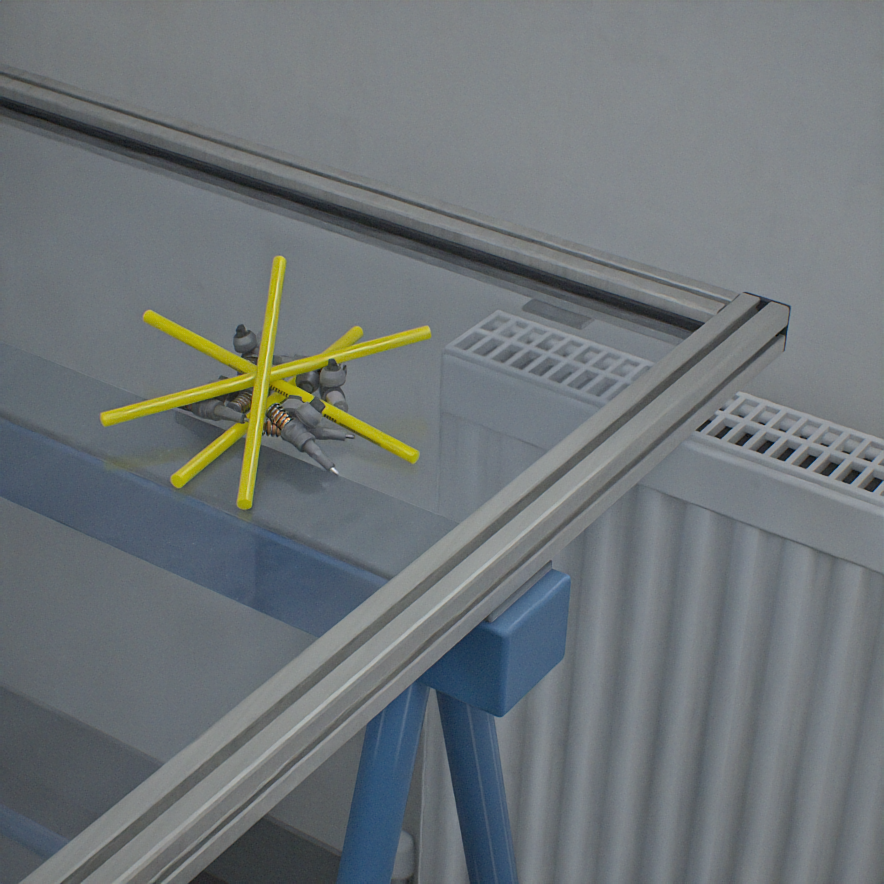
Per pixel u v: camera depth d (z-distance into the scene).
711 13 1.201
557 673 1.368
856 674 1.229
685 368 1.077
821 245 1.226
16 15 1.528
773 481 1.195
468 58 1.313
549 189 1.321
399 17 1.330
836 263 1.225
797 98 1.193
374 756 0.979
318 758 0.821
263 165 1.264
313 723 0.807
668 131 1.252
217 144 1.290
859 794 1.260
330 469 0.982
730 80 1.213
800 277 1.244
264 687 0.820
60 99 1.343
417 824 1.665
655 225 1.287
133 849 0.737
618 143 1.276
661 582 1.284
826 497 1.179
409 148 1.372
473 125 1.334
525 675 0.949
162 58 1.463
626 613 1.305
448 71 1.326
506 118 1.316
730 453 1.209
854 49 1.160
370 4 1.339
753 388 1.297
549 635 0.959
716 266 1.274
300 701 0.813
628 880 1.416
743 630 1.257
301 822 1.750
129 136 1.316
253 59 1.416
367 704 0.843
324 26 1.368
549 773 1.413
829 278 1.232
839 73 1.172
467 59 1.314
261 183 1.263
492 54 1.301
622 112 1.265
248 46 1.413
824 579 1.212
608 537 1.287
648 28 1.230
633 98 1.256
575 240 1.327
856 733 1.248
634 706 1.336
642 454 1.021
